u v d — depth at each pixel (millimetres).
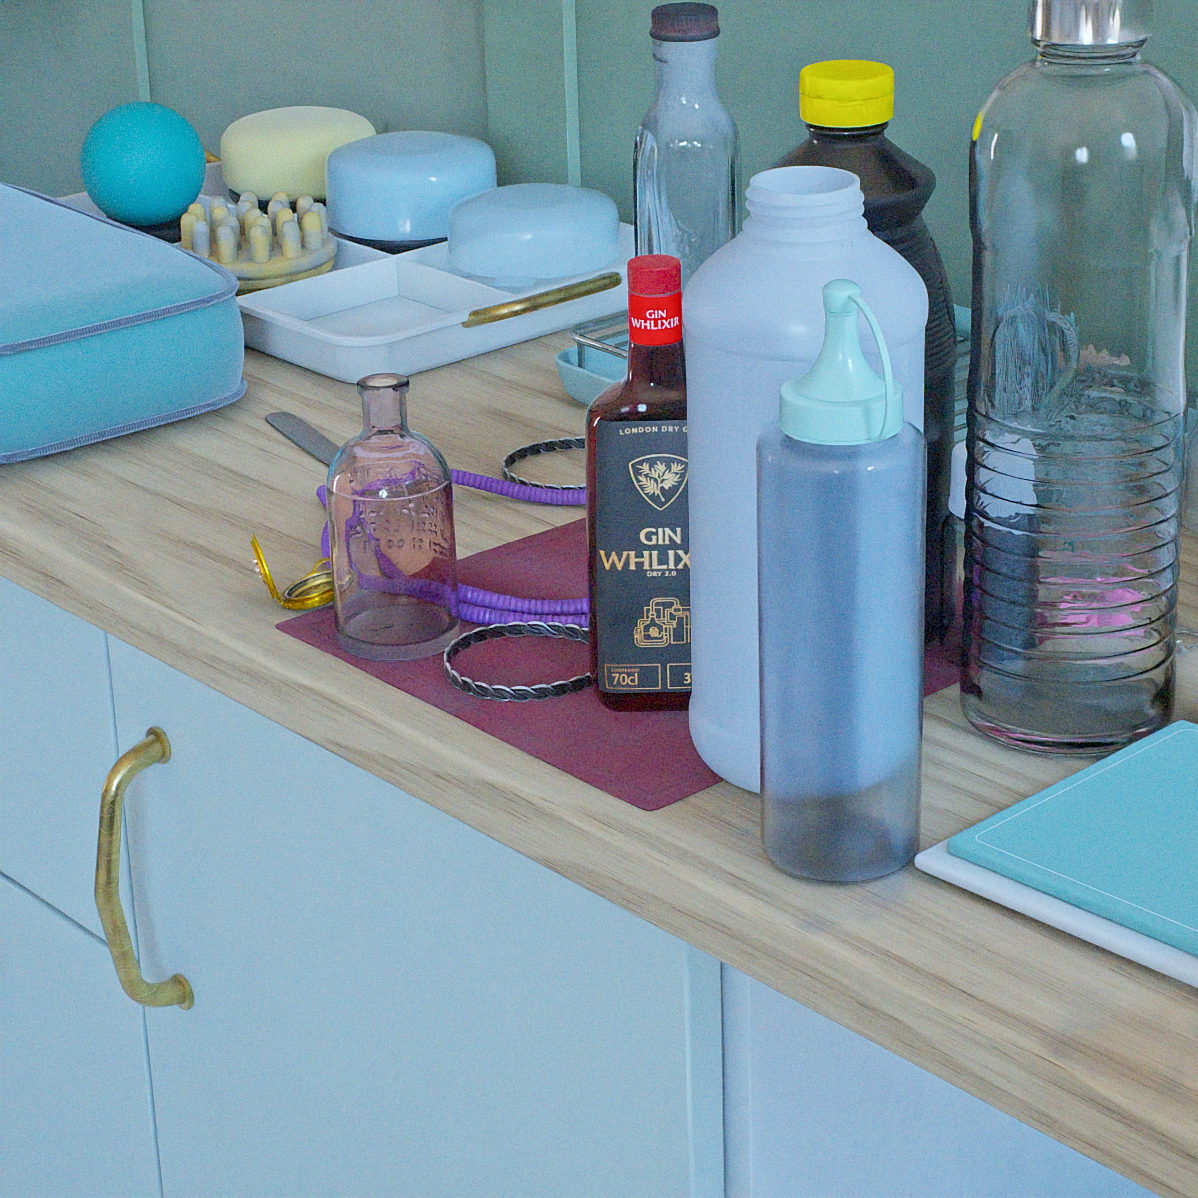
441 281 1662
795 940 1030
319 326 1561
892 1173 1217
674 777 1135
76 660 1424
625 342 1498
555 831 1122
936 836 1087
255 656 1257
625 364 1562
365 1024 1310
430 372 1582
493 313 1564
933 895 1047
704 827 1099
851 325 998
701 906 1066
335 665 1241
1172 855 1037
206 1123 1453
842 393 997
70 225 1583
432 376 1575
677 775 1137
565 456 1459
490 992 1226
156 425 1491
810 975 1029
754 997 1131
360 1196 1356
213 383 1506
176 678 1355
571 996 1181
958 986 990
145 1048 1484
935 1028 986
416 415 1520
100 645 1402
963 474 1187
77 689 1432
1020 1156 1271
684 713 1187
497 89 1844
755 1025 1136
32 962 1554
